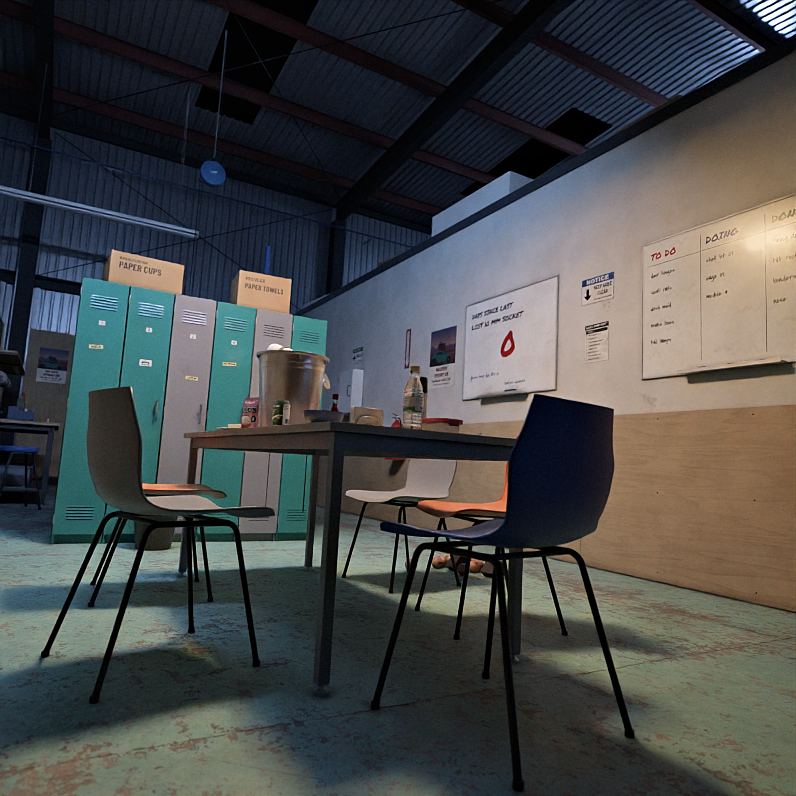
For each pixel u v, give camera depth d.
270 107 9.053
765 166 3.387
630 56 8.227
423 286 6.555
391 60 8.360
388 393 6.992
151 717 1.417
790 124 3.290
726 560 3.334
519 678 1.827
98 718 1.397
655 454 3.799
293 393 2.447
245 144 10.343
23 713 1.401
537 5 7.091
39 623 2.123
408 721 1.474
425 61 8.362
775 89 3.384
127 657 1.822
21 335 8.935
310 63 8.425
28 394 9.119
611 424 1.526
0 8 7.382
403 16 7.608
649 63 8.350
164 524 1.677
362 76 8.664
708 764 1.335
